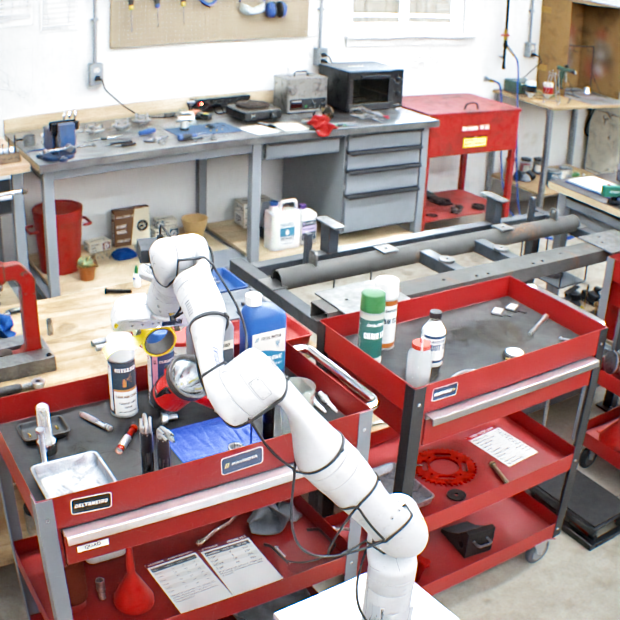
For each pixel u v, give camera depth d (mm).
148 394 2124
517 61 5731
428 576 2533
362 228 4934
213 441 1946
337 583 2699
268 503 1916
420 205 5097
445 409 2143
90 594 2019
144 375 2131
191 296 1428
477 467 2592
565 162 6694
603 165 6554
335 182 4828
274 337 2161
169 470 1737
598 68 6190
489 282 2697
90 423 1989
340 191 4803
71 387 2034
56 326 2652
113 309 1687
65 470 1805
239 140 4248
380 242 3417
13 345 2428
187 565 2146
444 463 2610
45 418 1821
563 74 5792
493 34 5809
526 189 5947
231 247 4891
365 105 4916
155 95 4719
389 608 1563
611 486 3192
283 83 4764
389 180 4904
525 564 2783
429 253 3230
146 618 1958
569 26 5760
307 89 4803
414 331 2499
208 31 4703
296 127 4507
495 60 5909
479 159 6181
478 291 2685
